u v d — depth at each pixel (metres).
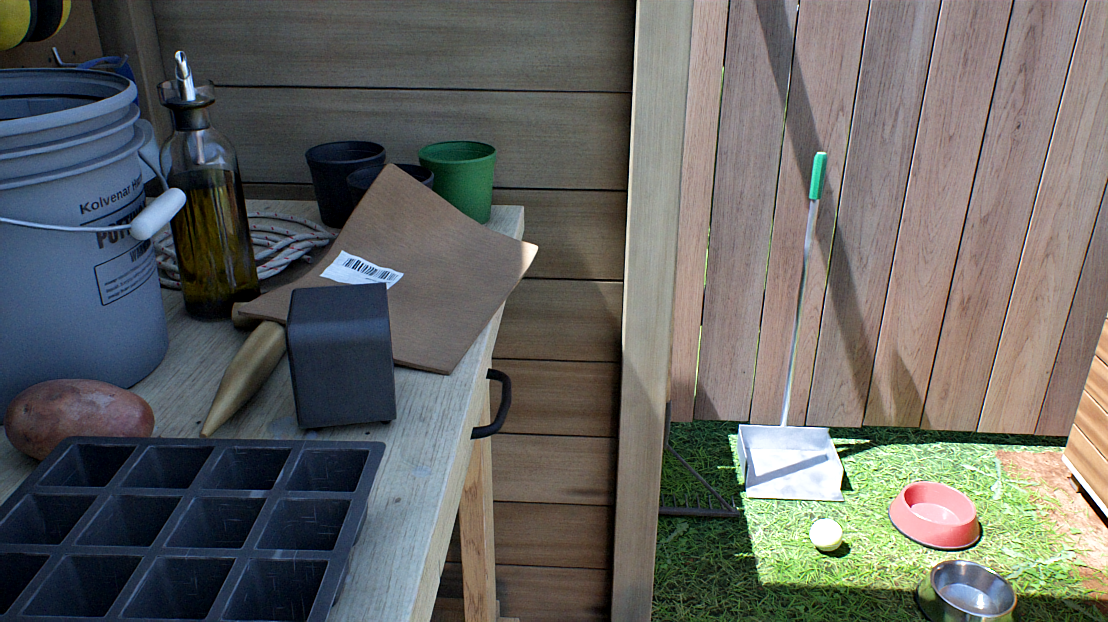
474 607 1.332
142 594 0.467
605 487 1.468
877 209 1.966
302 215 1.143
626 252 1.229
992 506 1.990
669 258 1.224
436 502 0.606
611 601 1.511
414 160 1.242
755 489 2.037
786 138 1.910
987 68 1.819
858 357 2.130
